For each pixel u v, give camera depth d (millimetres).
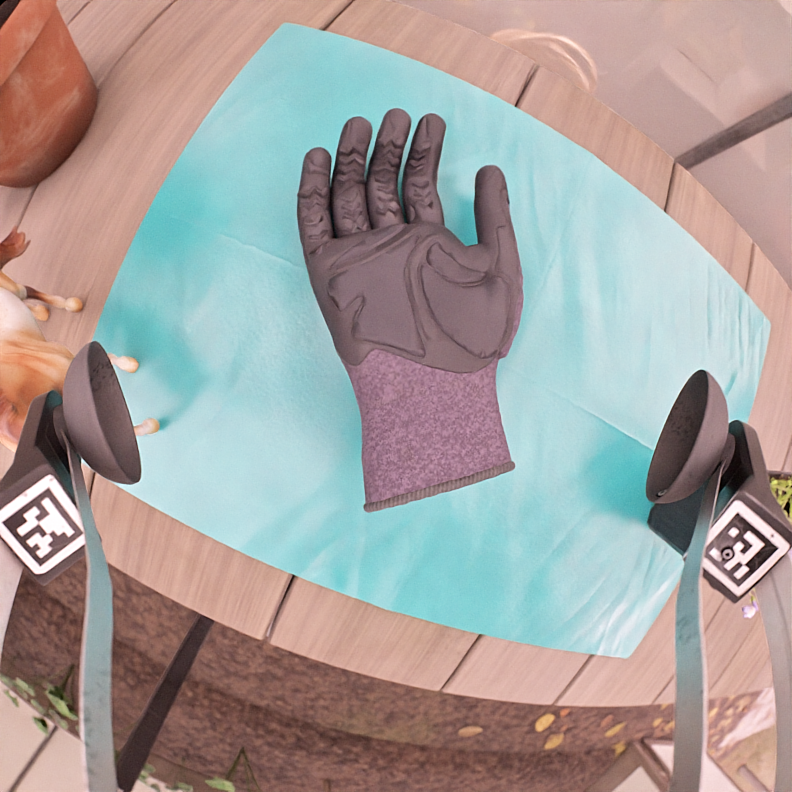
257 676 1013
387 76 229
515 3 264
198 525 246
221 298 234
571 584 284
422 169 215
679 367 277
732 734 1539
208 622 720
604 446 274
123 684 878
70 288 219
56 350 141
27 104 122
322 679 1037
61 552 57
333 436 251
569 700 303
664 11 182
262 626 259
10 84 95
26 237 206
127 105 206
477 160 243
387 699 1070
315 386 246
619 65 288
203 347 236
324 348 245
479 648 281
